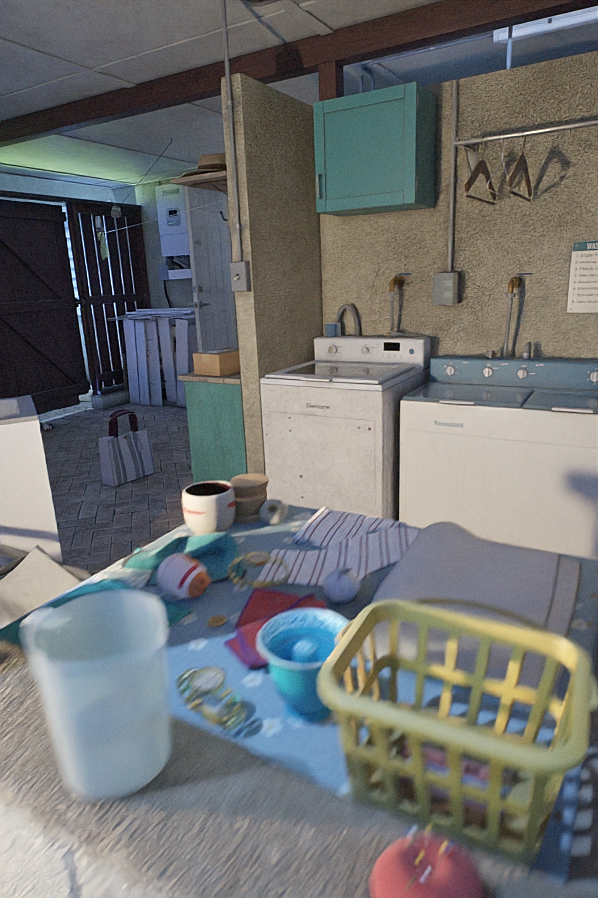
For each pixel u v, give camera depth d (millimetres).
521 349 2556
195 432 2821
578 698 410
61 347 5932
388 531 977
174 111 3754
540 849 439
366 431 2284
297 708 562
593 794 493
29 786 417
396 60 3020
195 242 5338
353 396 2274
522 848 409
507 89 2324
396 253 2720
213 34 2577
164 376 6205
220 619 750
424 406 2270
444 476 2304
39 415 6136
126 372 6468
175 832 378
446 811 446
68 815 396
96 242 6123
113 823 386
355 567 862
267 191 2457
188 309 6244
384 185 2410
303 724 571
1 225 5185
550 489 2111
